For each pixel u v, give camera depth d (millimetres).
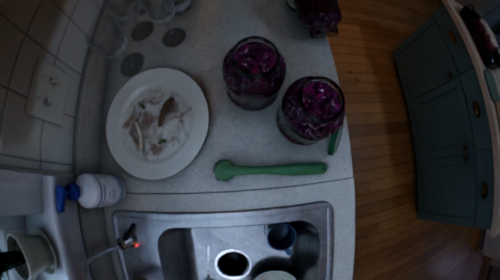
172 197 461
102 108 493
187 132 479
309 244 501
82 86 405
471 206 654
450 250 1194
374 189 1345
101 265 369
